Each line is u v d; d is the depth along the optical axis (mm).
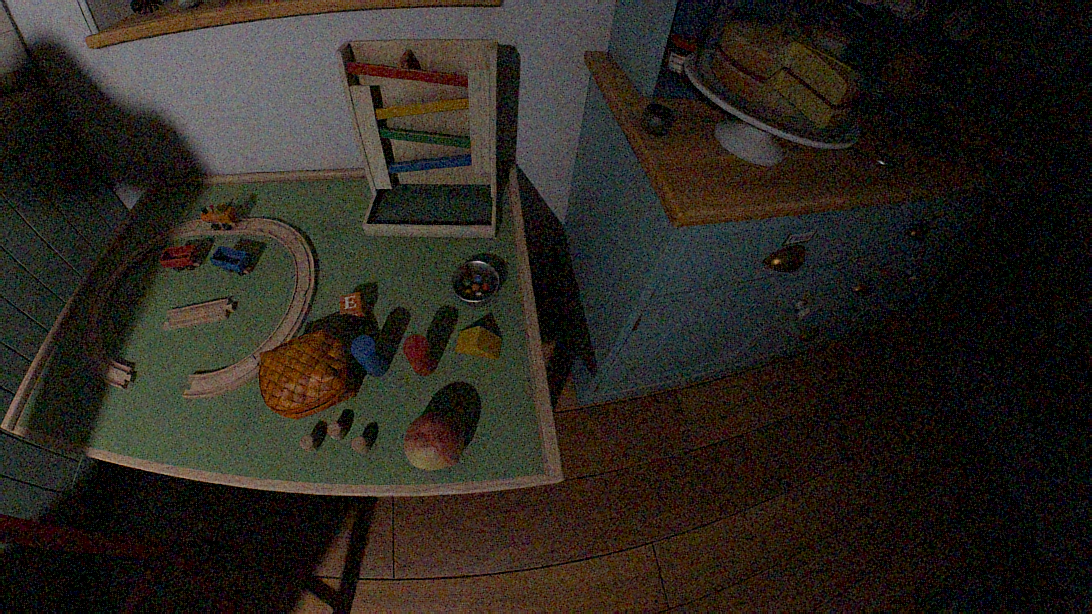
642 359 812
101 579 351
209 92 643
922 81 813
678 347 789
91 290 486
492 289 664
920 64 711
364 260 679
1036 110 1220
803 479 827
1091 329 696
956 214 683
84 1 427
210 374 443
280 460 390
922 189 513
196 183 758
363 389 496
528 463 450
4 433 289
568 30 723
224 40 583
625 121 558
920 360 1116
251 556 551
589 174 833
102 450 304
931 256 865
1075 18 985
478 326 571
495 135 698
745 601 590
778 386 1068
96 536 268
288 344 456
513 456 455
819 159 535
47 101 496
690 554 694
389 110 645
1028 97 1220
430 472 423
